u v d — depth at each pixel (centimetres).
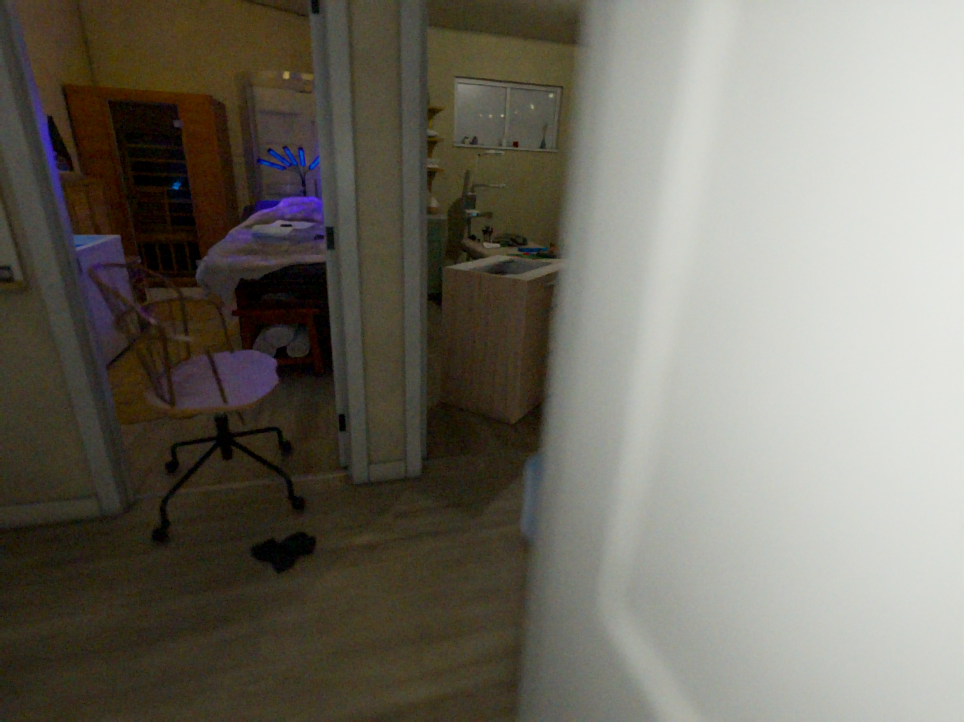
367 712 128.3
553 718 50.8
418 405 214.2
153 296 495.7
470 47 490.9
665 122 28.5
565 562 45.6
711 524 28.9
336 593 163.4
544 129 546.8
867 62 19.1
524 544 188.7
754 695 26.6
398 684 135.5
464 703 131.5
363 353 200.5
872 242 19.3
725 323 26.9
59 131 442.2
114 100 463.4
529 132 543.5
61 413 177.1
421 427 220.1
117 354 342.7
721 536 28.2
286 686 133.7
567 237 51.1
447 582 169.7
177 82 534.3
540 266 302.8
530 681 67.0
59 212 160.2
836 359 21.0
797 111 22.1
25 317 163.8
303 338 323.4
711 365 28.1
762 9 23.5
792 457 23.4
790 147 22.5
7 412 172.2
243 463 231.2
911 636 18.9
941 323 17.3
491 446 254.8
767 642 25.5
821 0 20.7
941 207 17.1
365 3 159.5
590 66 44.6
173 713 126.0
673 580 32.7
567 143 551.3
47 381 172.3
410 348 203.9
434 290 526.7
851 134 19.9
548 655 51.1
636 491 35.6
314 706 129.1
